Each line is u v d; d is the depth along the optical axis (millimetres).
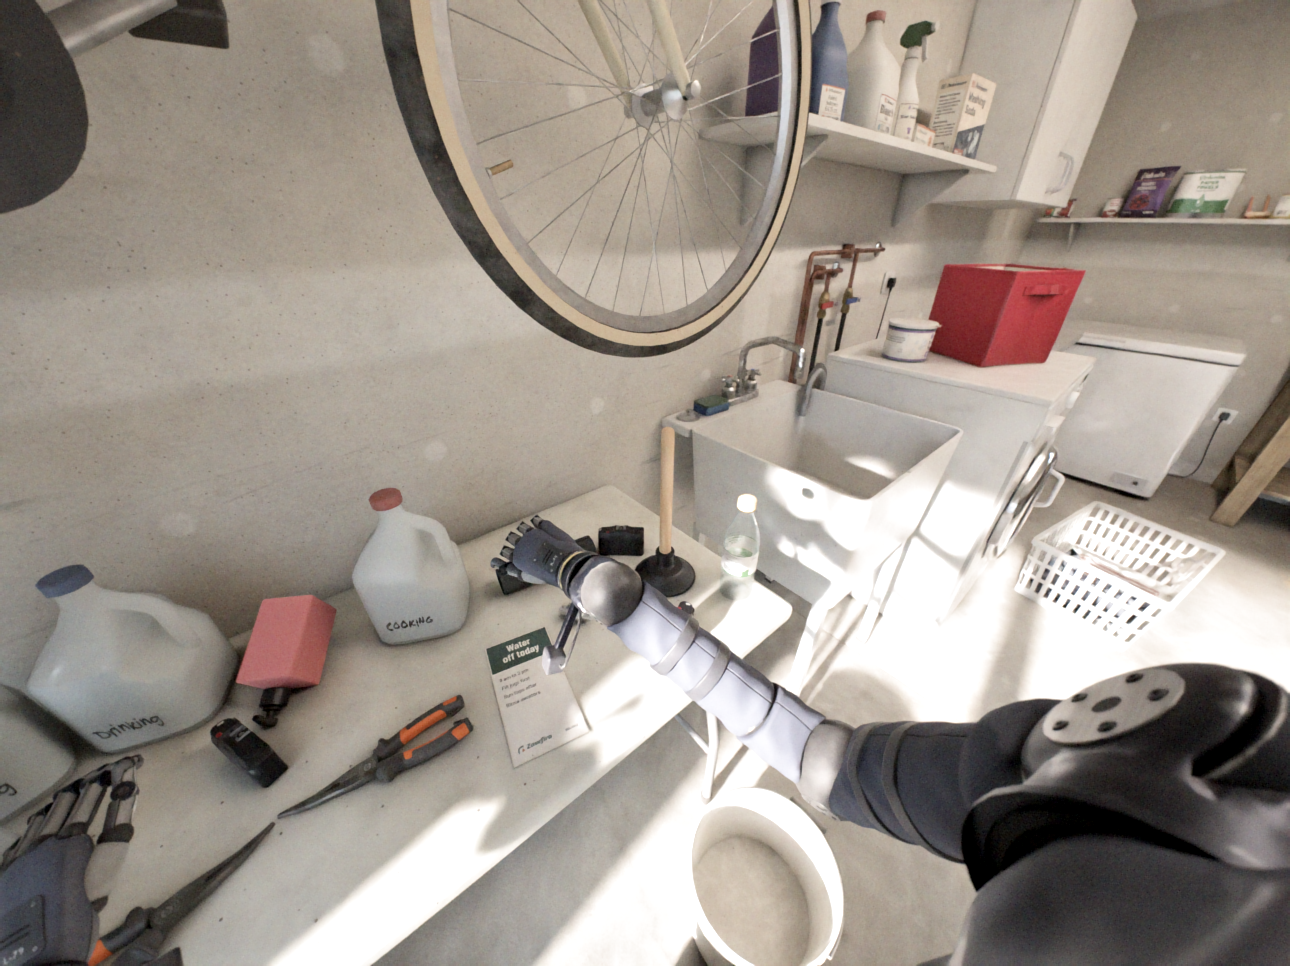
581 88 783
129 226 518
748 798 960
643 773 1226
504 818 512
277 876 462
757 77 870
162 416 604
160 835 493
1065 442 2557
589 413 1091
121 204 507
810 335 1599
